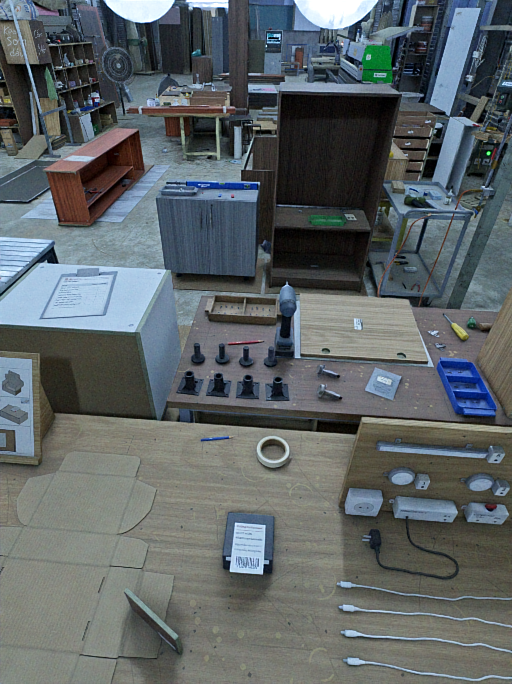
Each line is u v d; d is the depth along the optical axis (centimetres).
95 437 129.1
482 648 86.5
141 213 491.1
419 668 83.6
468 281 300.9
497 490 97.3
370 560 100.4
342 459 123.8
